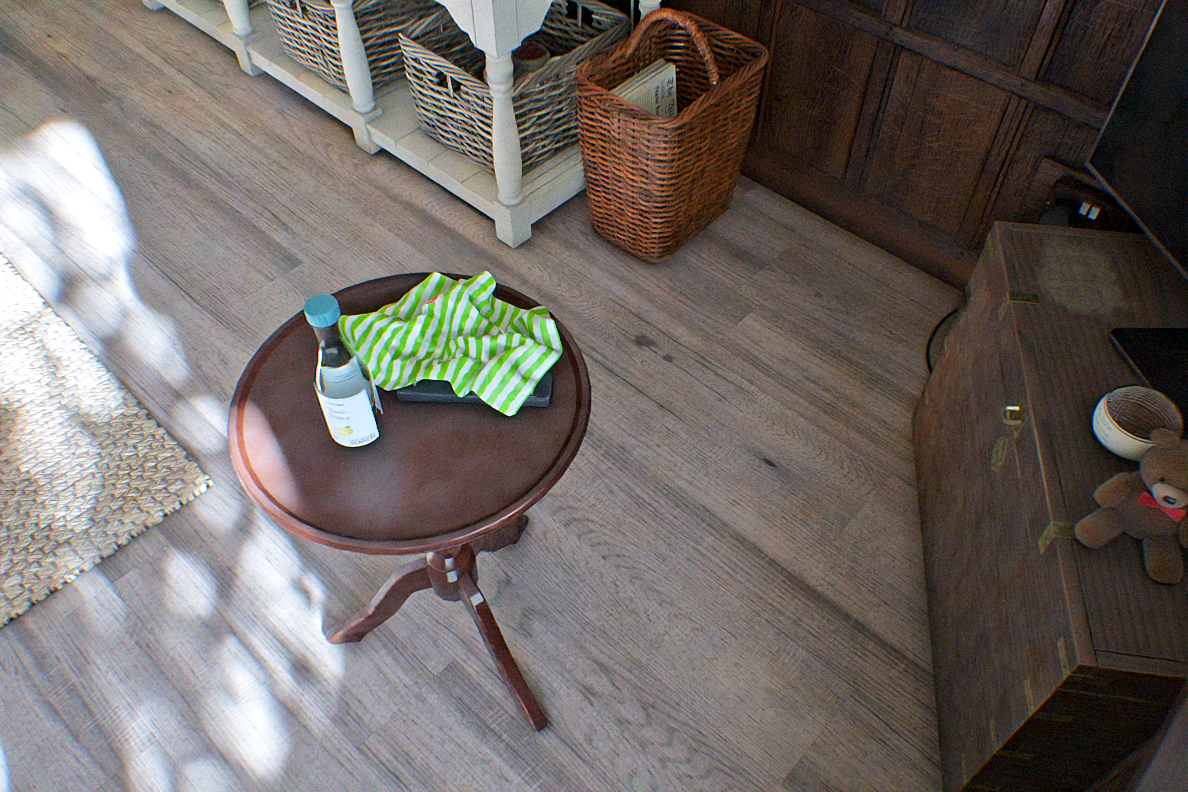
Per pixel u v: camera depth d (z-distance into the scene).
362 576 1.557
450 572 1.322
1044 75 1.610
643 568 1.567
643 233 1.973
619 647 1.479
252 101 2.423
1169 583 1.001
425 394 1.048
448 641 1.485
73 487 1.654
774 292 1.982
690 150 1.828
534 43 2.249
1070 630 0.985
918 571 1.564
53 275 2.013
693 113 1.753
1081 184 1.658
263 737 1.389
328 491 0.986
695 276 2.013
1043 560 1.076
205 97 2.435
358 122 2.229
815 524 1.622
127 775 1.354
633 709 1.416
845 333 1.907
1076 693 1.007
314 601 1.528
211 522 1.623
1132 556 1.037
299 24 2.238
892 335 1.904
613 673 1.452
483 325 1.092
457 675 1.449
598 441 1.734
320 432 1.035
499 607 1.522
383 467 1.005
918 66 1.766
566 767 1.362
